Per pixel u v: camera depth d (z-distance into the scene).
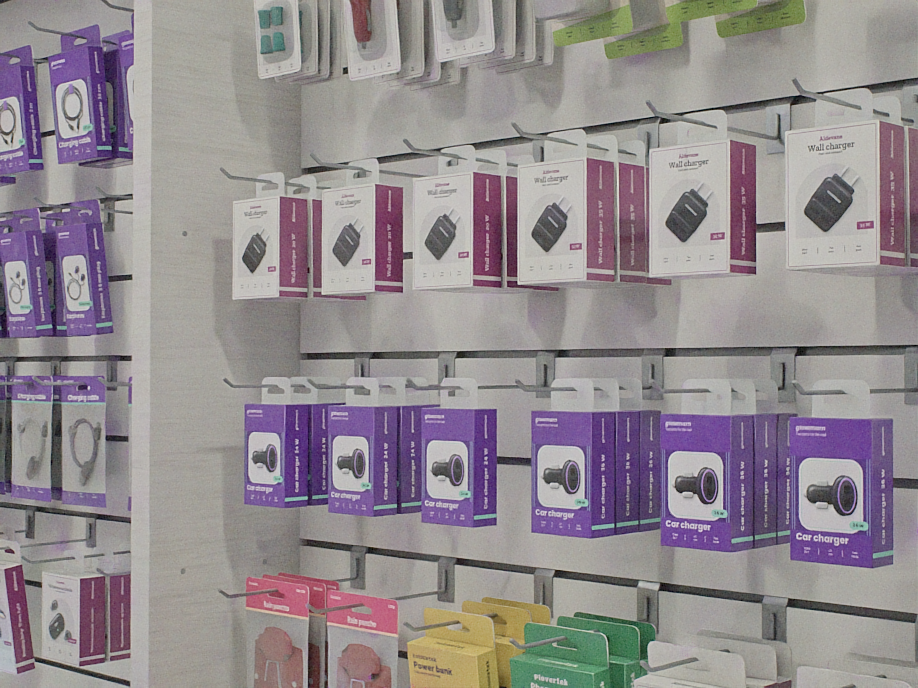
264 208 1.615
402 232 1.523
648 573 1.439
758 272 1.358
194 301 1.695
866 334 1.281
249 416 1.640
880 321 1.272
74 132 1.924
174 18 1.679
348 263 1.521
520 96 1.565
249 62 1.758
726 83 1.385
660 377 1.431
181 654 1.676
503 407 1.575
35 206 2.250
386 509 1.515
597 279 1.318
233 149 1.739
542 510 1.348
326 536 1.771
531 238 1.352
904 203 1.149
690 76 1.414
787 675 1.269
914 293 1.251
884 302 1.270
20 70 2.005
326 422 1.641
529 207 1.354
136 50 1.677
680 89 1.422
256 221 1.624
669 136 1.430
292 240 1.611
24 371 2.266
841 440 1.129
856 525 1.119
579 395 1.503
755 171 1.239
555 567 1.522
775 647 1.277
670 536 1.249
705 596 1.394
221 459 1.720
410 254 1.695
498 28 1.468
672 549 1.420
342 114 1.763
